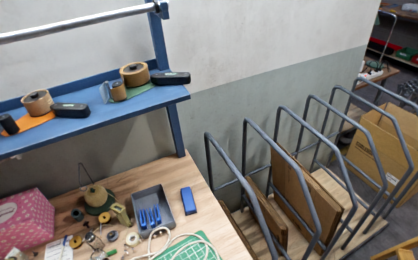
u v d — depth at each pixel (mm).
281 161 1419
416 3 3583
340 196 1878
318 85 1496
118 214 871
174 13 875
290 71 1315
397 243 1600
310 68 1375
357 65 1577
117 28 815
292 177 1373
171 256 819
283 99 1416
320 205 1194
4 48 692
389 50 3761
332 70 1479
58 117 707
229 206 1824
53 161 976
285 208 1743
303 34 1208
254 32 1075
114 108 723
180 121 1169
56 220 950
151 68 919
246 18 1017
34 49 730
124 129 1054
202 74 1079
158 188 1036
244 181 932
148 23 854
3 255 818
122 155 1125
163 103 734
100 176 1133
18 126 661
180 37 939
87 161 1055
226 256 811
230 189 1695
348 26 1325
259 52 1150
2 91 751
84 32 773
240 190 1762
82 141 991
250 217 1806
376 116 2035
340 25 1292
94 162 1075
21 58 726
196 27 944
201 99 1153
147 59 929
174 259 809
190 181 1088
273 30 1114
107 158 1096
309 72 1390
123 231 905
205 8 916
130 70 805
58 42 752
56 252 840
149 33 876
